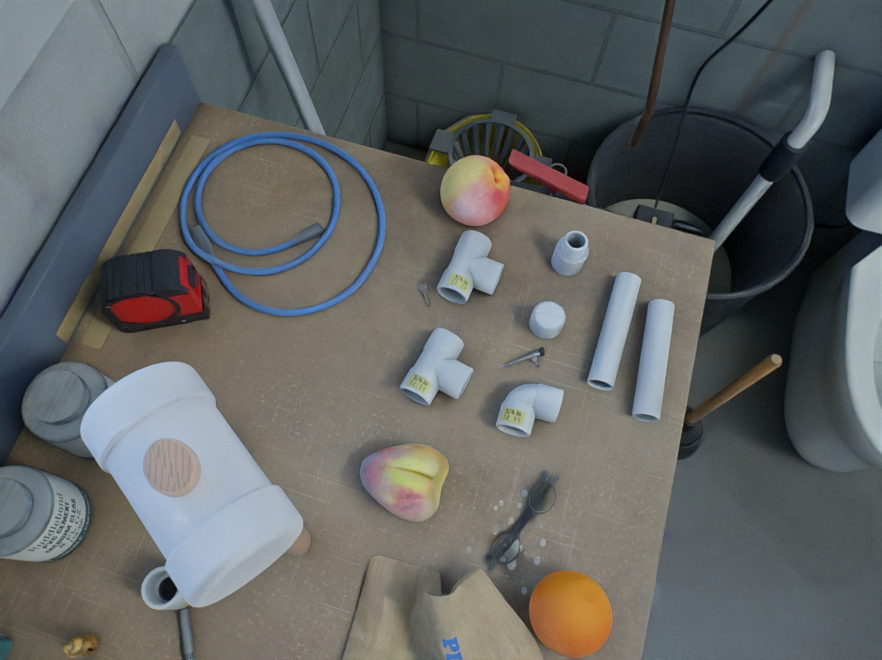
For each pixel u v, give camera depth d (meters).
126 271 0.668
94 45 0.674
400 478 0.619
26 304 0.648
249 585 0.642
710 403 1.423
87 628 0.627
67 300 0.704
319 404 0.707
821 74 1.272
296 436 0.695
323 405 0.707
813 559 1.558
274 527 0.323
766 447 1.652
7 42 0.553
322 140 0.821
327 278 0.761
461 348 0.710
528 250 0.776
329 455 0.688
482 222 0.752
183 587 0.318
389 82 1.745
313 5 1.170
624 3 1.335
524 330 0.740
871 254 1.397
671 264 0.771
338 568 0.648
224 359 0.725
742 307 1.789
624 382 0.719
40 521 0.581
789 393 1.667
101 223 0.723
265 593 0.640
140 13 0.728
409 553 0.654
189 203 0.795
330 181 0.808
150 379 0.344
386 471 0.627
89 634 0.625
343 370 0.721
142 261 0.673
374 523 0.664
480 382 0.718
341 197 0.800
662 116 1.510
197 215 0.781
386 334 0.737
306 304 0.749
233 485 0.329
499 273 0.754
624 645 0.626
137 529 0.660
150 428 0.334
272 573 0.646
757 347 1.748
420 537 0.660
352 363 0.724
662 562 1.552
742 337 1.758
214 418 0.353
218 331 0.736
